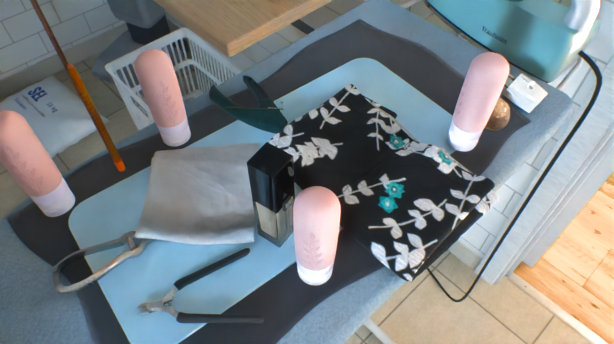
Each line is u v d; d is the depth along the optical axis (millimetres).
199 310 452
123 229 510
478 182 521
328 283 472
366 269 481
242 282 470
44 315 456
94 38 2067
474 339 1305
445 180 530
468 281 1413
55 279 467
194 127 610
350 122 585
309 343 436
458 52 703
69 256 479
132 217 519
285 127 569
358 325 456
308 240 396
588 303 1366
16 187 1652
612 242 1491
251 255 488
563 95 643
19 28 1831
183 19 759
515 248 1230
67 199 519
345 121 586
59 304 463
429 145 556
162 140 596
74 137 1691
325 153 553
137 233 480
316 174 528
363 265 484
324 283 472
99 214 522
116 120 1855
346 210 501
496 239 1267
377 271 481
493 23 701
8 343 439
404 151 561
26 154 458
